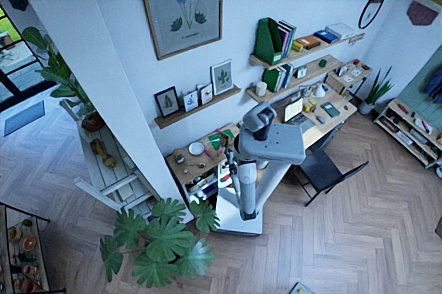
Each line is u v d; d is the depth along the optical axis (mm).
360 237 2080
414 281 1755
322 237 2100
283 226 2181
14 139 2830
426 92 2310
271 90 1721
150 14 815
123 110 667
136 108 696
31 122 3045
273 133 910
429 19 1940
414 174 2541
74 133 2902
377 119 3011
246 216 1166
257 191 1437
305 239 2094
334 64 2034
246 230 1879
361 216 2221
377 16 2176
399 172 2563
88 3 380
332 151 2762
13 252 1666
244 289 1823
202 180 1872
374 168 2603
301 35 1604
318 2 1395
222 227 1894
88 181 2451
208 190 2327
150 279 1117
